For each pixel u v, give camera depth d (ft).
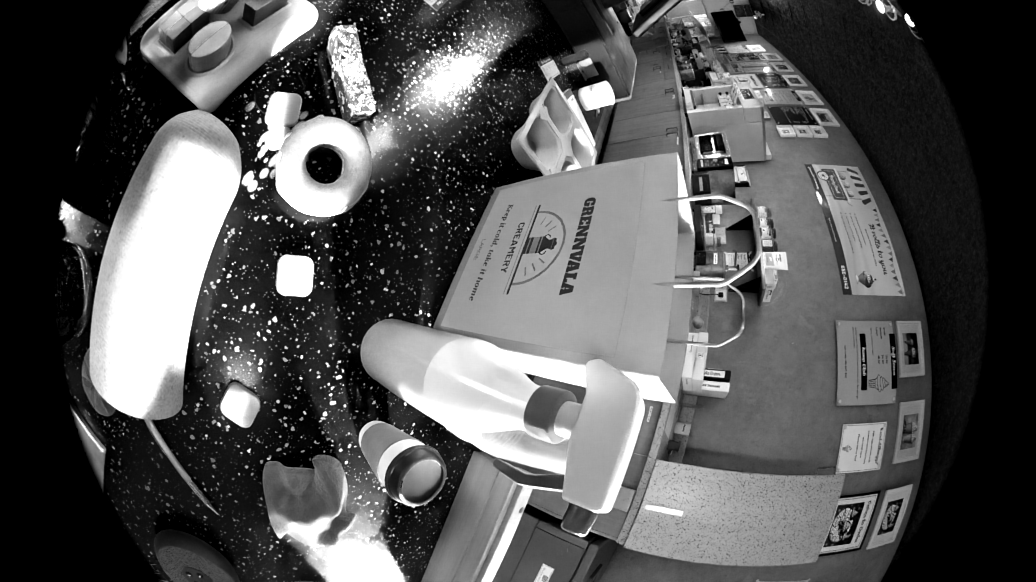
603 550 3.375
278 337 0.671
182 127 0.219
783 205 5.945
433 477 0.736
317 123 0.632
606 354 0.695
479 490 1.170
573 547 3.314
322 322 0.795
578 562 3.105
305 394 0.728
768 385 4.415
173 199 0.242
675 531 2.653
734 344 5.345
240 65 0.396
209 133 0.289
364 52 0.787
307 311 0.754
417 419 1.078
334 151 0.786
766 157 6.721
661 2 1.490
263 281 0.634
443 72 1.104
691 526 2.592
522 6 1.537
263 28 0.400
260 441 0.569
